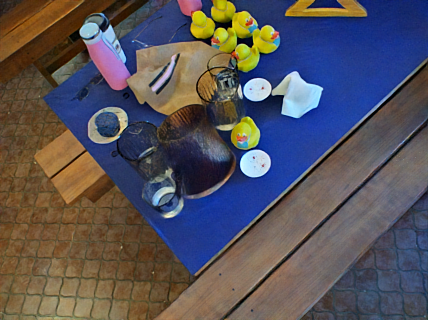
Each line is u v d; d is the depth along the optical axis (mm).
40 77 2430
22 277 1863
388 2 1227
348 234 1232
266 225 1292
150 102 1193
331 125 1074
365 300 1555
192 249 991
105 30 1176
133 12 2346
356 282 1590
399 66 1118
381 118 1388
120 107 1235
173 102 1191
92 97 1274
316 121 1088
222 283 1236
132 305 1712
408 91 1415
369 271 1600
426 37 1144
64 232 1928
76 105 1271
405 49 1139
